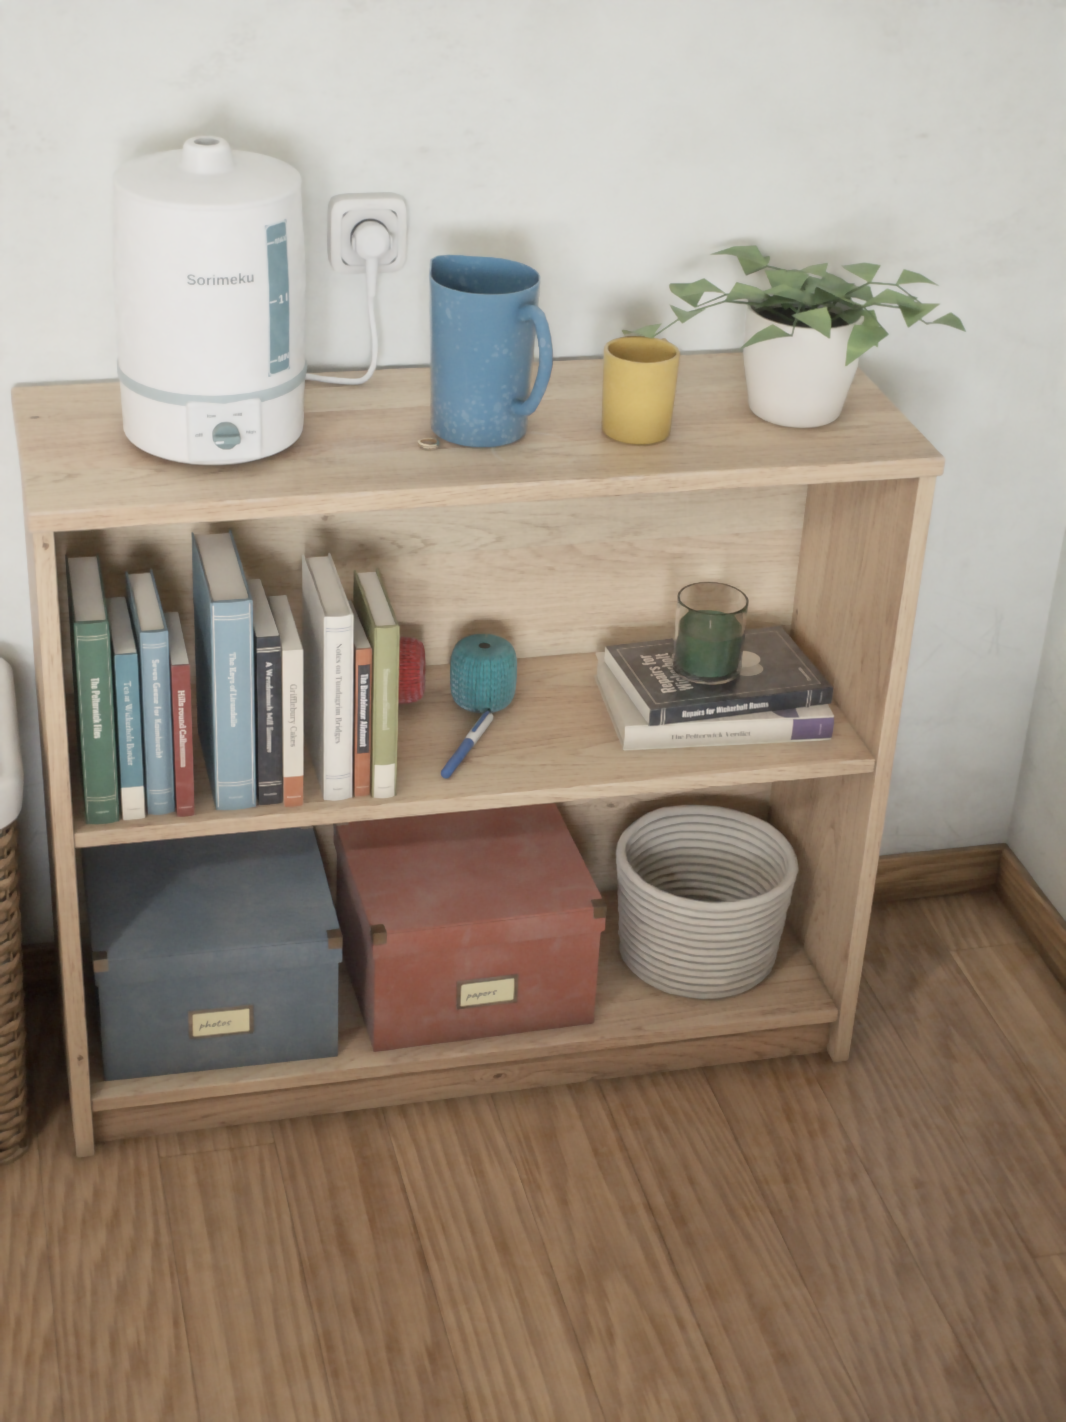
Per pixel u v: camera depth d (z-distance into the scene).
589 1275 2.413
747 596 2.720
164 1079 2.535
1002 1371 2.324
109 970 2.447
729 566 2.692
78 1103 2.492
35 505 2.133
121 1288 2.364
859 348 2.255
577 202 2.443
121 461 2.227
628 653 2.597
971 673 2.894
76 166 2.293
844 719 2.597
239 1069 2.556
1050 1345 2.358
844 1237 2.482
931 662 2.870
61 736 2.255
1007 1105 2.687
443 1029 2.603
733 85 2.419
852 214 2.529
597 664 2.680
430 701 2.586
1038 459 2.754
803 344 2.314
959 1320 2.382
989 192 2.556
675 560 2.669
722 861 2.822
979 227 2.575
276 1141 2.571
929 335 2.630
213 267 2.108
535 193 2.426
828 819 2.686
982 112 2.505
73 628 2.238
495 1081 2.652
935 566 2.797
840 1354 2.333
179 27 2.248
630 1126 2.622
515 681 2.566
